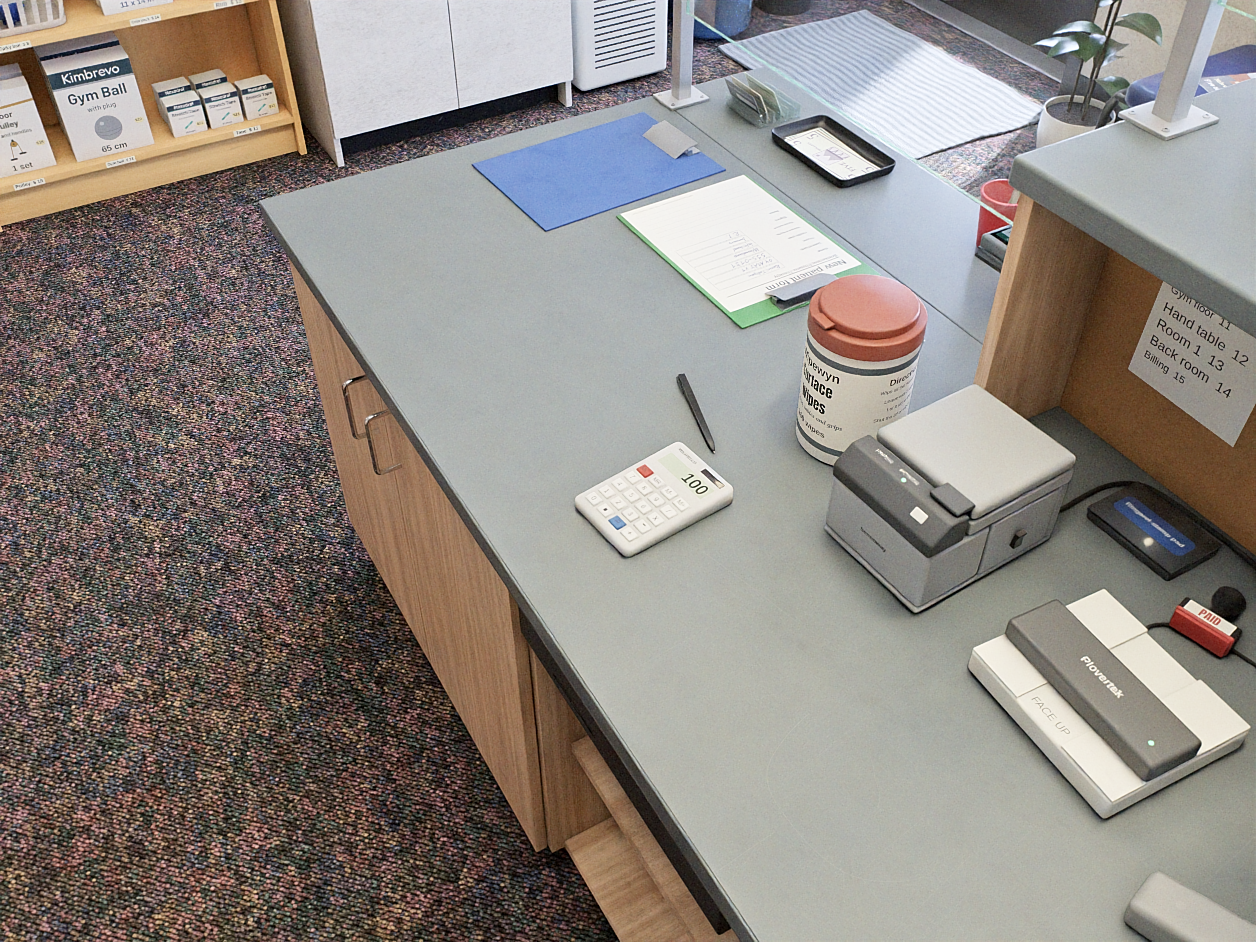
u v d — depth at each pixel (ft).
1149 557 3.935
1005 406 3.957
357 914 5.627
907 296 4.063
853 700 3.574
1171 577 3.898
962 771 3.391
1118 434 4.351
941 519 3.594
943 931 3.046
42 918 5.623
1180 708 3.411
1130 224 3.388
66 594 7.111
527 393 4.652
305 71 10.738
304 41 10.395
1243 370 3.779
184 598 7.082
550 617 3.819
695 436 4.459
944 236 5.467
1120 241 3.429
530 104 11.725
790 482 4.272
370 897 5.689
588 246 5.426
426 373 4.749
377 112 10.690
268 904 5.667
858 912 3.084
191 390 8.524
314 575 7.209
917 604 3.768
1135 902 2.999
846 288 4.100
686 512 4.087
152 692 6.580
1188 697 3.438
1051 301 4.110
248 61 11.269
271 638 6.854
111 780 6.171
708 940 4.453
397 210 5.669
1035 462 3.753
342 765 6.228
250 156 10.927
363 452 5.977
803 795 3.338
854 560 3.991
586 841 5.581
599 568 3.973
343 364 5.629
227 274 9.613
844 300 4.047
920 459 3.769
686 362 4.790
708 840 3.238
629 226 5.531
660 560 3.997
